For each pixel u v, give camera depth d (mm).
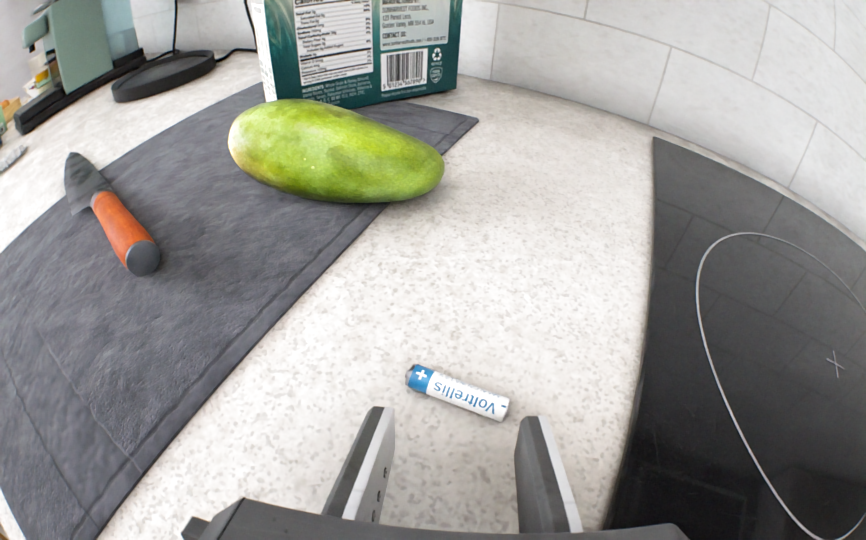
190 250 214
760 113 302
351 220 236
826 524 85
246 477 130
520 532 100
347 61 323
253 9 282
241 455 136
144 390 149
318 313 188
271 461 136
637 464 131
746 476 120
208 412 148
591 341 180
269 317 182
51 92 446
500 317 190
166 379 154
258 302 188
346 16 292
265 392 157
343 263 213
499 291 202
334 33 298
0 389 130
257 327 178
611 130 365
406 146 224
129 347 164
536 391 162
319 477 133
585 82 395
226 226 231
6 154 382
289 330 180
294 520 65
